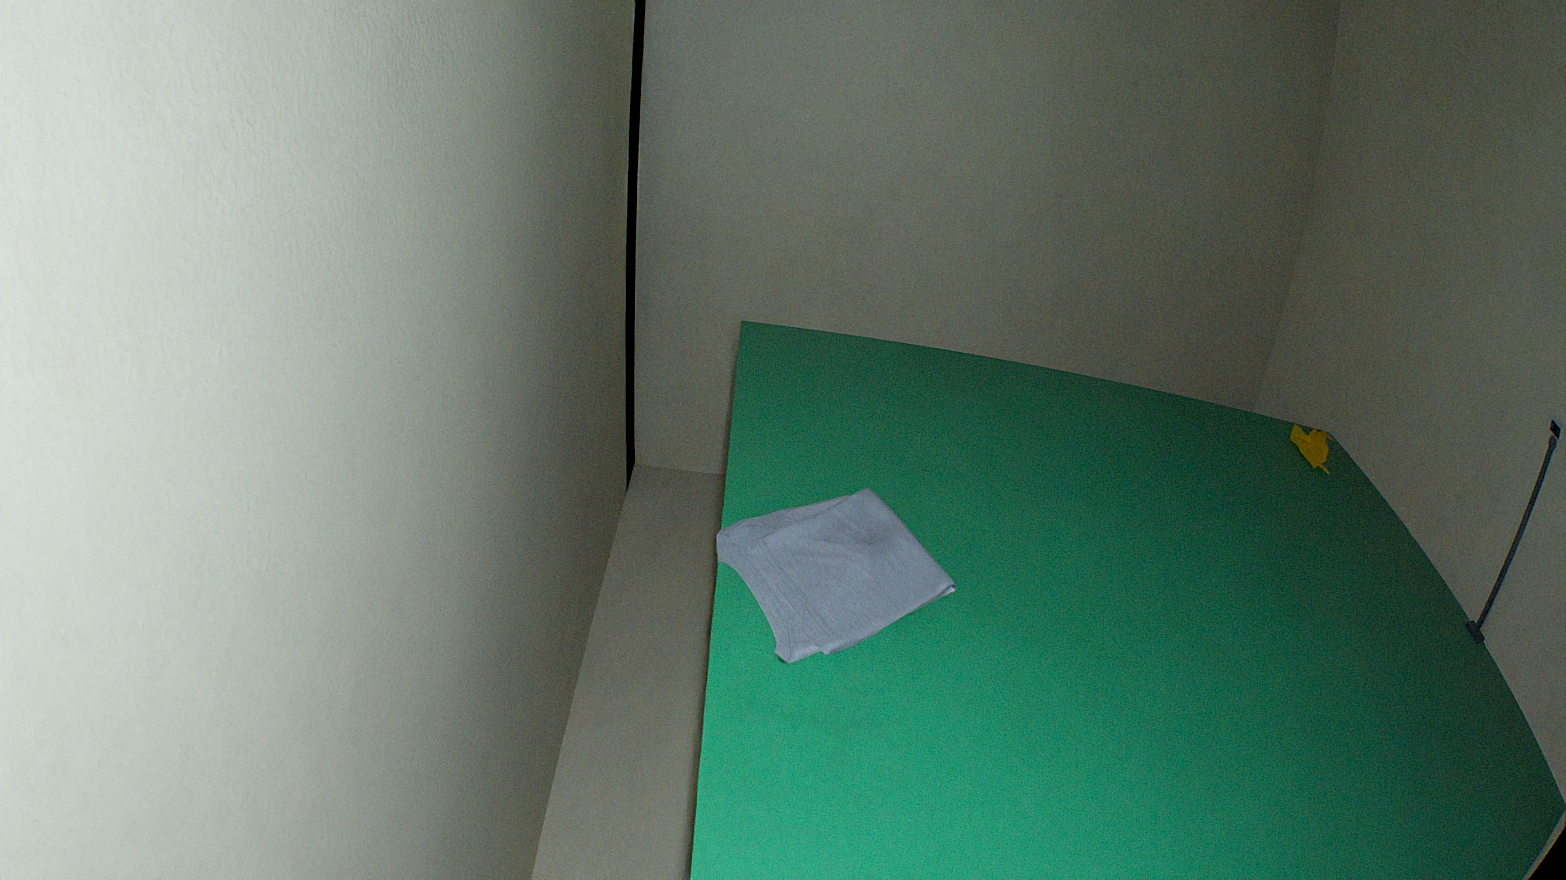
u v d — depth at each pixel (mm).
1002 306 2151
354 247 540
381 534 645
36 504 174
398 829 663
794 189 2008
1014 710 664
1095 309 2134
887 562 814
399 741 683
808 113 1901
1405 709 619
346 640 567
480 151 816
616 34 1476
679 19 1779
